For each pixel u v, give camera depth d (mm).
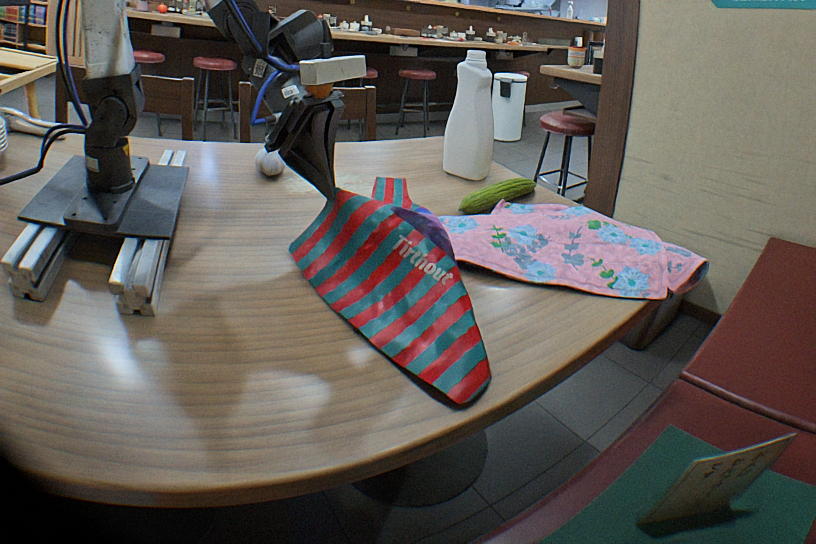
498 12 4139
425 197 588
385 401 181
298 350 214
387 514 270
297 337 229
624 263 371
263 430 121
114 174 274
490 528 256
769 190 869
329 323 260
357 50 3286
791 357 340
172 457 65
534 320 300
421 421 166
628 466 227
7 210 169
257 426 123
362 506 279
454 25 3910
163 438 76
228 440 101
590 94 1576
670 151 1192
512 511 300
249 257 326
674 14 1264
